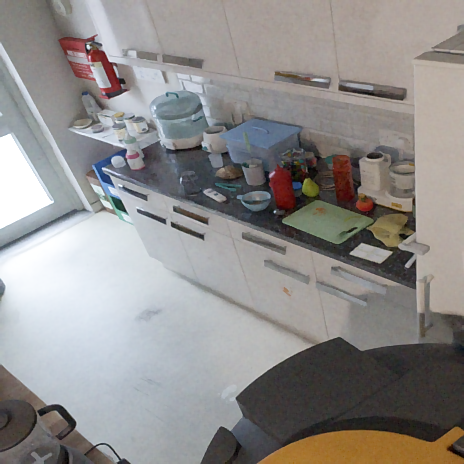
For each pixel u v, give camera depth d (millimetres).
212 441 1288
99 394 2833
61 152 3889
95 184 3997
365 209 2263
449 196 1445
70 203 4295
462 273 1605
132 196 3019
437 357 1391
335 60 1861
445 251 1590
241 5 1967
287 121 2702
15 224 4074
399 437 1116
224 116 3001
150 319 3218
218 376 2803
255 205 2368
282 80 2038
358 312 2312
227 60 2205
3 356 3168
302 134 2694
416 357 1402
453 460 1060
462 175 1373
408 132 2273
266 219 2359
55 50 3564
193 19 2174
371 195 2300
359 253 2082
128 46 2579
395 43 1673
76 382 2923
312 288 2425
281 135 2599
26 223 4128
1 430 1239
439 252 1608
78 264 3765
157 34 2384
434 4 1517
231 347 2945
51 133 3783
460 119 1272
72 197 4243
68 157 3940
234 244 2629
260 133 2650
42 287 3625
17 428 1240
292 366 1388
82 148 3981
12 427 1243
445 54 1238
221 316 3144
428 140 1369
